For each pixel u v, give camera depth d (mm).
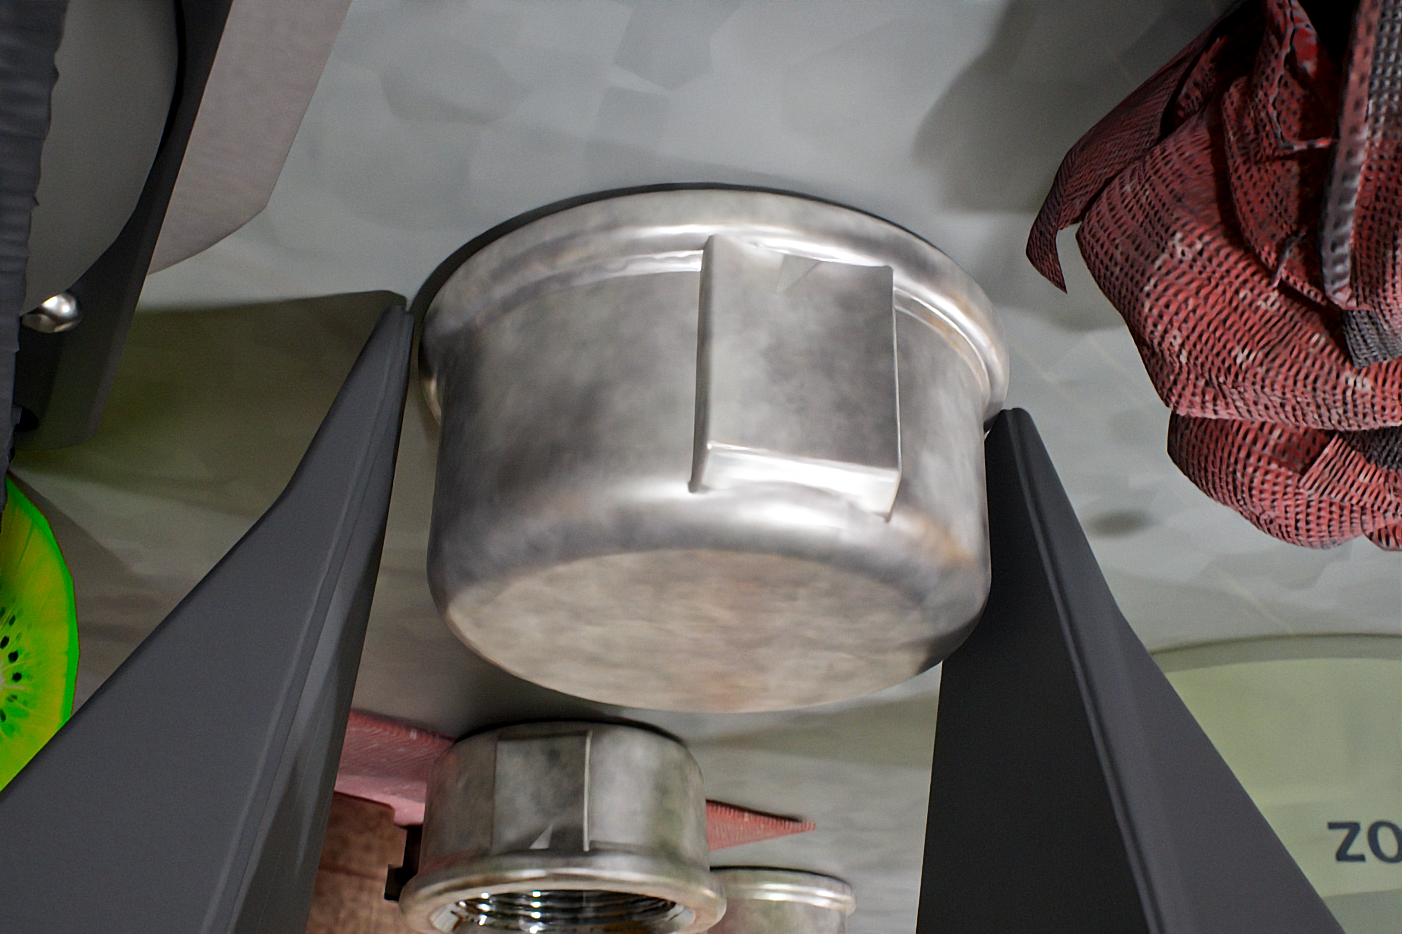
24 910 93
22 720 183
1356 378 92
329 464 125
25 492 189
